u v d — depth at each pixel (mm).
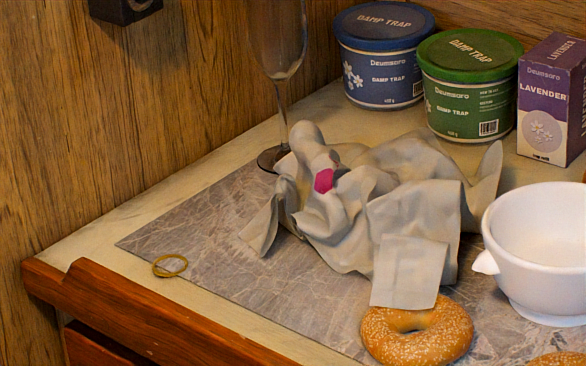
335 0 1427
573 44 1261
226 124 1352
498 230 1088
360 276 1133
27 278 1185
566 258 1094
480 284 1110
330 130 1364
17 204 1168
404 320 1045
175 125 1295
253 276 1144
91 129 1210
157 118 1272
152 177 1292
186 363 1062
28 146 1157
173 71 1270
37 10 1118
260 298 1115
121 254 1190
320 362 1038
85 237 1219
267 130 1373
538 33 1357
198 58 1291
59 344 1262
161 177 1302
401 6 1417
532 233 1114
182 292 1133
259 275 1145
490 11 1387
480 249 1155
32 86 1140
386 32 1361
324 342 1057
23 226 1181
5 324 1200
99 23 1178
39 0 1117
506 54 1299
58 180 1197
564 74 1218
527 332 1049
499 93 1286
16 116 1136
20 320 1213
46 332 1244
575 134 1263
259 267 1155
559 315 1033
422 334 1013
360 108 1402
